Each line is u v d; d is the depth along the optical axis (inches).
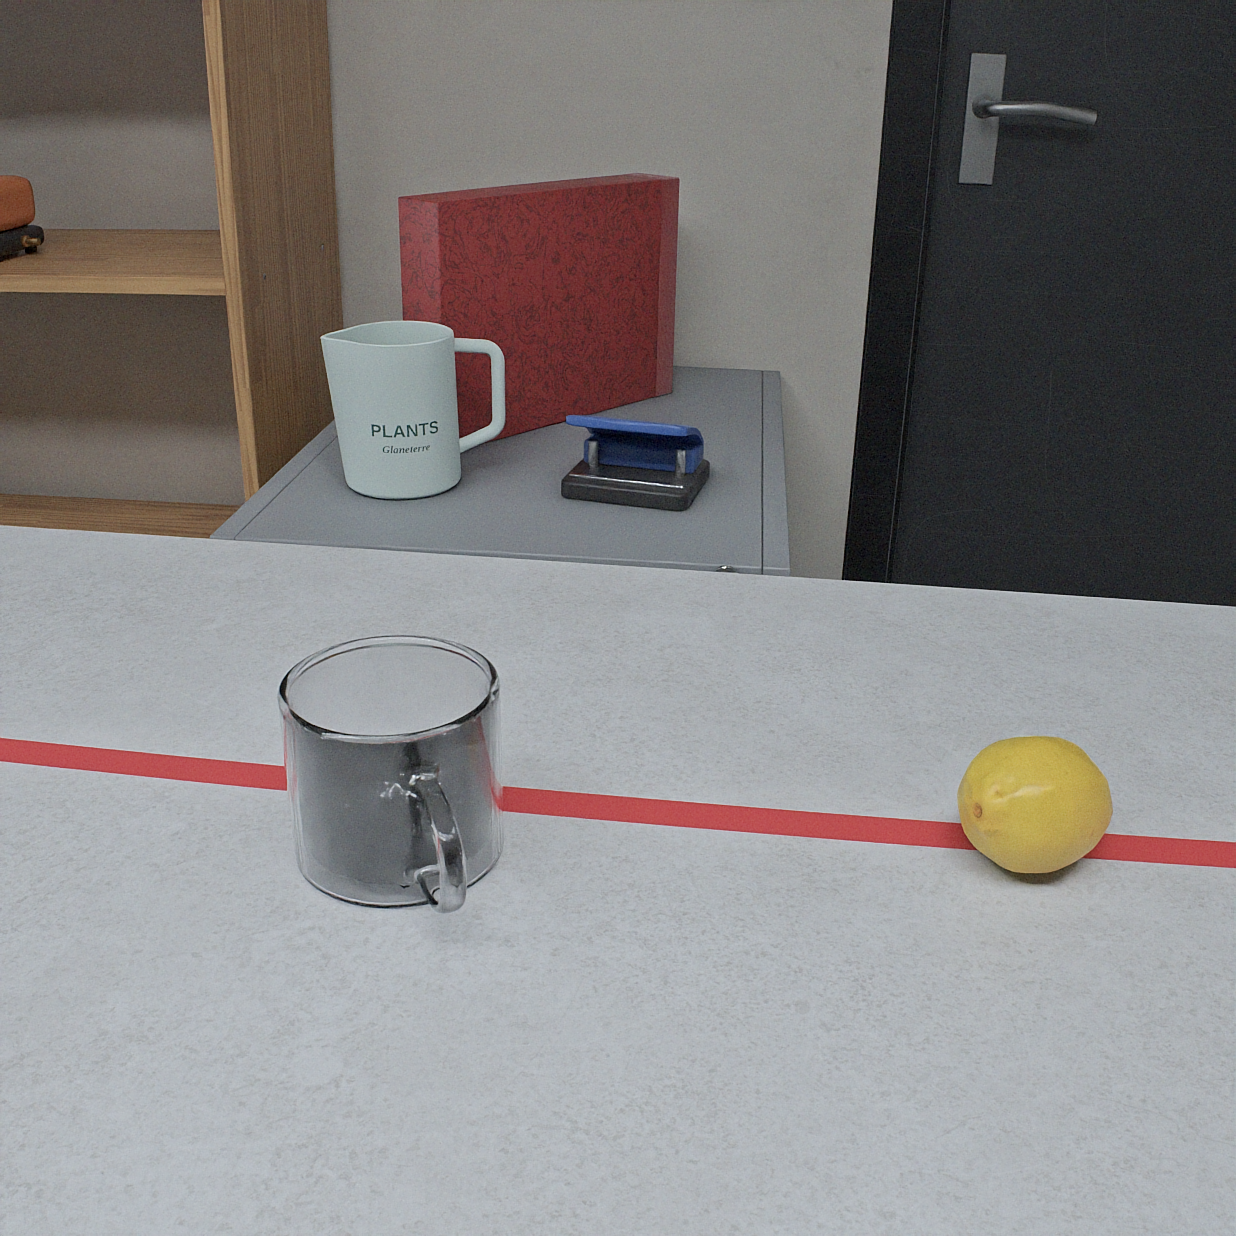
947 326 62.62
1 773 21.19
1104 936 17.89
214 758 21.85
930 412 64.47
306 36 53.86
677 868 19.29
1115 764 22.19
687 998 16.68
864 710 23.85
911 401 62.15
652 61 56.25
